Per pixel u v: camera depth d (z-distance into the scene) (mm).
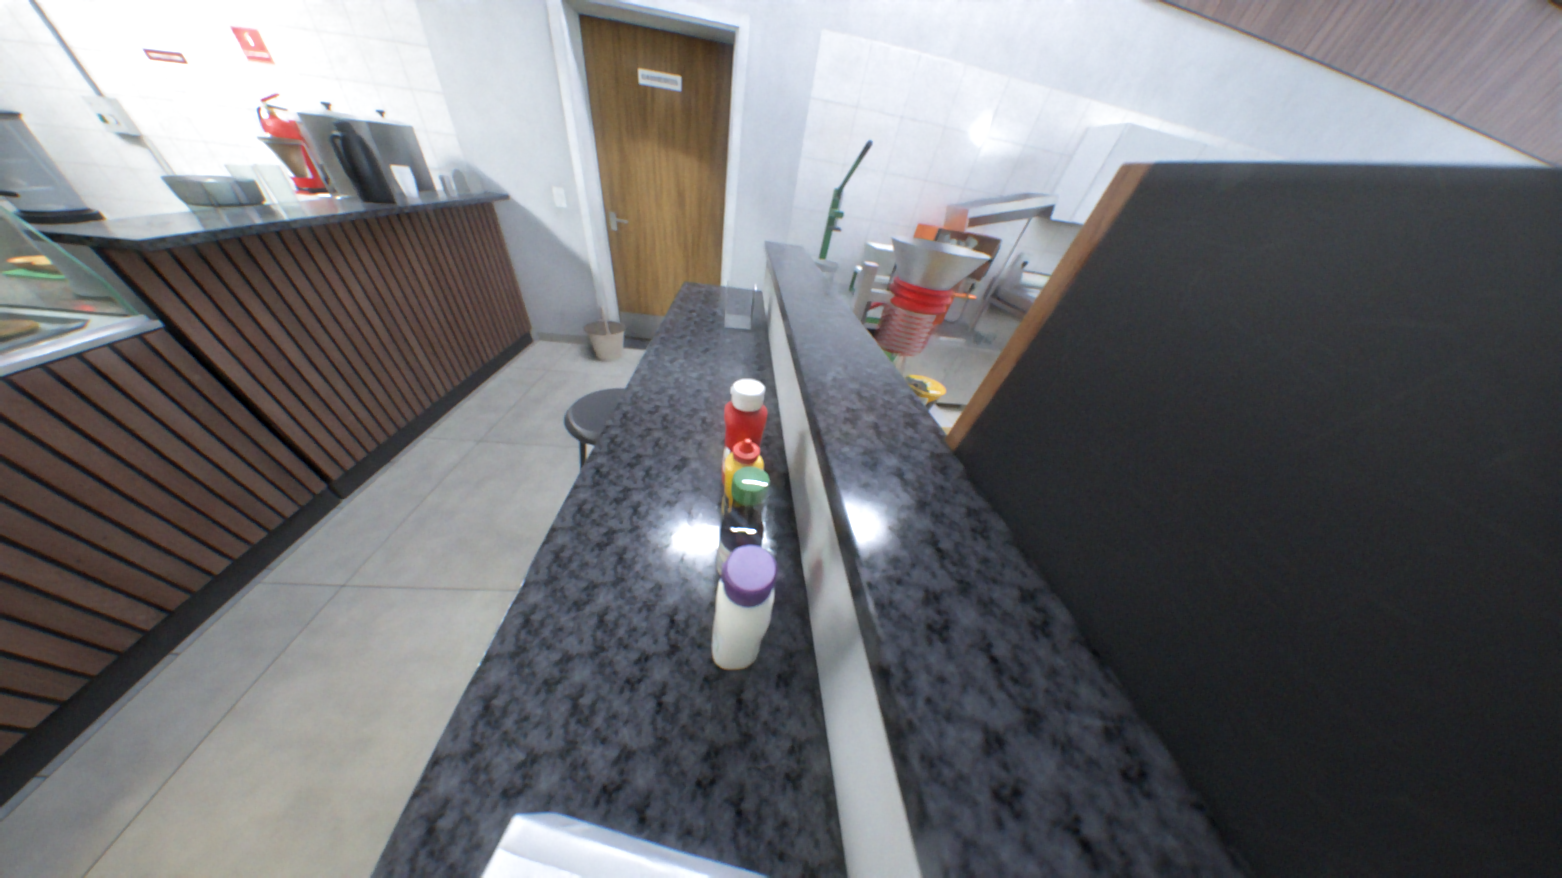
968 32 1819
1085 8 1771
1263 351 141
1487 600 90
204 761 800
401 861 202
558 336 2848
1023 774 146
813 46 1828
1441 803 92
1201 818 140
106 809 707
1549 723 80
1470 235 97
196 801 748
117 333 816
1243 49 1895
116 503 831
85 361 776
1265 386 140
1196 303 165
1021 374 267
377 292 1508
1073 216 2195
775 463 557
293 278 1187
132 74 1666
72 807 697
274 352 1152
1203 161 164
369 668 1014
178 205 2063
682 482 496
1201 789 146
